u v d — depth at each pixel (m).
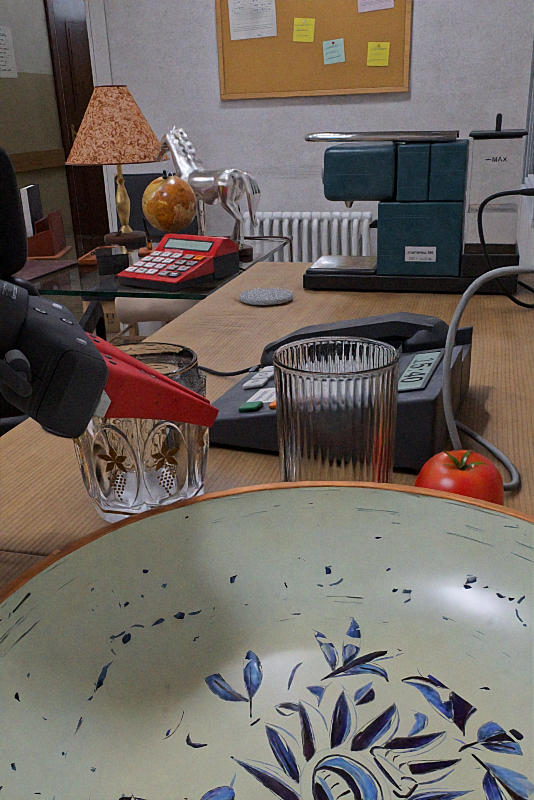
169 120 3.567
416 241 1.120
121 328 4.010
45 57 5.264
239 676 0.365
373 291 1.172
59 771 0.305
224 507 0.426
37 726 0.318
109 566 0.389
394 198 1.120
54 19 5.349
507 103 3.164
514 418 0.682
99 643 0.364
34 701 0.326
